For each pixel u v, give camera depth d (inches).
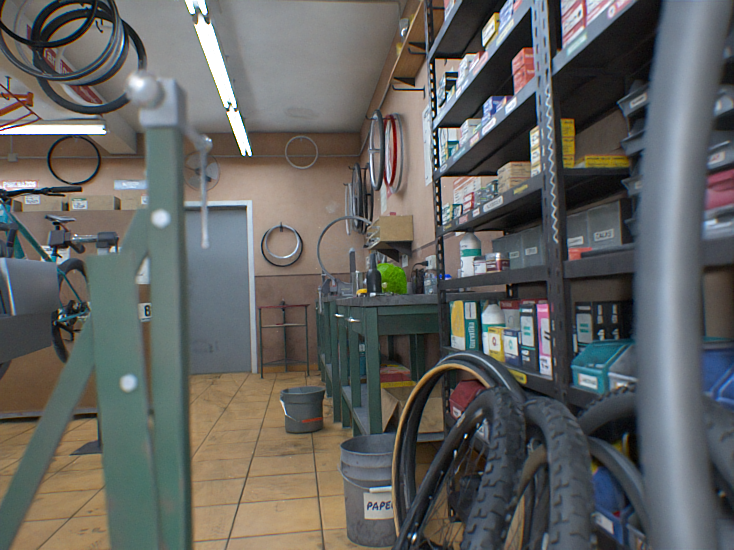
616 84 49.25
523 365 53.79
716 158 34.32
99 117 206.88
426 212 137.41
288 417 136.45
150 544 18.72
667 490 13.99
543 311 48.99
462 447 53.02
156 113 19.57
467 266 72.95
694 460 13.90
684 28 14.00
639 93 41.69
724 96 33.54
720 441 23.10
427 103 132.65
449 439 54.23
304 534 76.22
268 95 215.87
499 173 58.54
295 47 176.20
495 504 32.05
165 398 19.22
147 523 18.75
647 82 44.11
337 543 72.98
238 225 264.85
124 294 19.13
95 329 19.08
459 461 107.06
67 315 137.91
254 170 260.99
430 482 55.15
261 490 94.95
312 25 162.62
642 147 41.57
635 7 33.55
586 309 52.89
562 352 43.33
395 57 170.65
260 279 258.70
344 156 266.76
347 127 259.66
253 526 79.68
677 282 14.47
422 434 86.55
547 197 44.98
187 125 20.81
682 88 14.18
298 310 260.16
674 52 14.24
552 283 44.62
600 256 37.69
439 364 62.23
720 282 42.53
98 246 130.76
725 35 13.97
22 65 119.75
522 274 50.82
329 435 131.98
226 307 262.15
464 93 66.77
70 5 146.89
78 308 138.10
